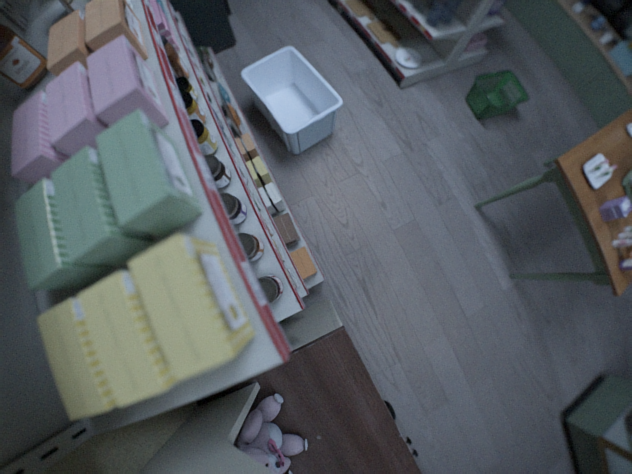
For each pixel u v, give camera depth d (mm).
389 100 1665
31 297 268
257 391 554
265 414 521
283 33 1767
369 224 1529
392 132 1625
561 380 1357
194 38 1506
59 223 223
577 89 1704
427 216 1537
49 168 249
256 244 574
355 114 1645
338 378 586
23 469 146
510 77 1499
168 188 221
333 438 560
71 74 241
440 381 1381
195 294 200
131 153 221
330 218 1534
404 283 1475
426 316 1444
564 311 1435
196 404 574
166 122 307
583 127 1672
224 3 1367
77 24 257
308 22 1788
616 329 1402
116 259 260
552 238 1517
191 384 260
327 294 1466
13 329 223
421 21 1242
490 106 1432
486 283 1472
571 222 1536
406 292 1467
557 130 1657
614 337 1392
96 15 258
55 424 215
